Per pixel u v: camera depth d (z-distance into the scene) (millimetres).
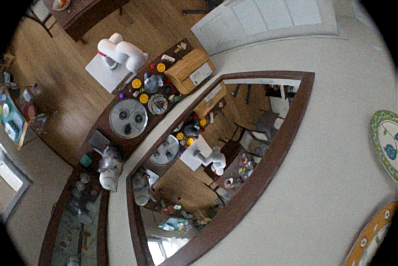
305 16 449
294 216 188
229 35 1315
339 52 280
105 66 739
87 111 1290
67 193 466
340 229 88
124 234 454
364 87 137
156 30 1400
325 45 387
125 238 432
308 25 495
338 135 197
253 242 208
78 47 877
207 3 1510
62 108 1028
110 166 670
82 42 837
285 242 163
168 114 1125
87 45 950
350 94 193
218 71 1117
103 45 387
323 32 420
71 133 1211
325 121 248
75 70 987
